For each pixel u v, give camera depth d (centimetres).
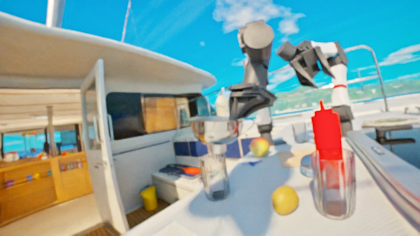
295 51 48.6
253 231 19.2
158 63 174.9
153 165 222.3
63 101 217.3
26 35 71.2
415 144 32.9
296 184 29.7
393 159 19.8
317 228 16.3
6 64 87.1
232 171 46.0
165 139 248.9
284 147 62.1
